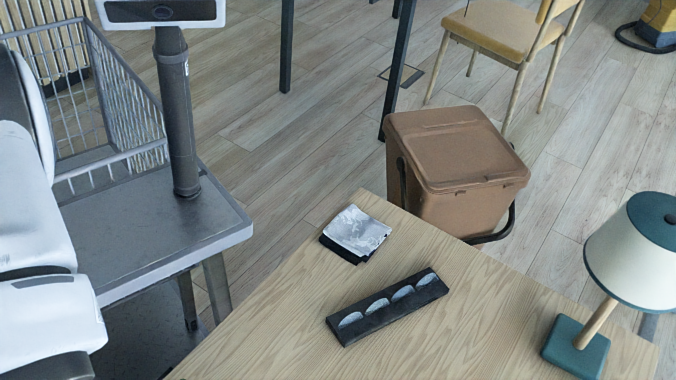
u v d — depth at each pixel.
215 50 2.956
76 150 2.288
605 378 0.924
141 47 2.906
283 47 2.554
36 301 0.253
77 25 2.426
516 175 1.744
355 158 2.432
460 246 1.108
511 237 2.183
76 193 1.415
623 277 0.736
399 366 0.904
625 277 0.734
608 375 0.929
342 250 1.061
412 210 1.821
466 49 3.244
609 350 0.965
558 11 2.257
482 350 0.941
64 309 0.266
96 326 0.278
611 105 2.969
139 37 2.976
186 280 1.413
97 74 1.413
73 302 0.270
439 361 0.918
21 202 0.276
